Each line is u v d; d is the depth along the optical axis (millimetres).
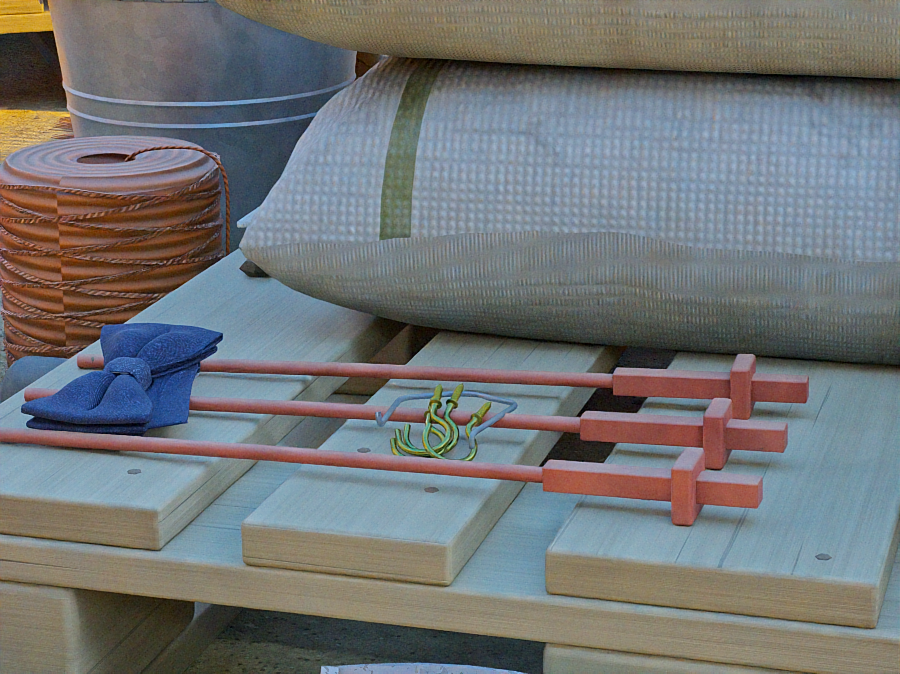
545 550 1023
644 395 1144
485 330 1256
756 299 1189
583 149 1194
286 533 997
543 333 1243
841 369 1208
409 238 1220
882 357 1196
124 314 1594
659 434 1069
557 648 977
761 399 1129
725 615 951
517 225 1205
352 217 1227
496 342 1263
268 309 1333
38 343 1610
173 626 1162
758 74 1191
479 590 980
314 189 1231
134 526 1025
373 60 2809
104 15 1816
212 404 1137
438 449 1071
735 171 1174
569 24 1169
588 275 1207
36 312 1603
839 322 1185
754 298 1189
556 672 979
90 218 1571
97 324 1592
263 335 1281
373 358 1545
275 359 1236
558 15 1167
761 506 1013
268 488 1104
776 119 1170
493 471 1024
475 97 1215
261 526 1000
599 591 965
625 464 1068
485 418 1096
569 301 1219
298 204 1232
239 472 1113
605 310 1218
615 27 1163
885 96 1165
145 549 1029
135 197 1572
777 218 1172
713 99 1182
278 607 1010
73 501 1031
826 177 1163
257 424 1134
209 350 1175
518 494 1092
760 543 970
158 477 1058
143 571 1026
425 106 1224
